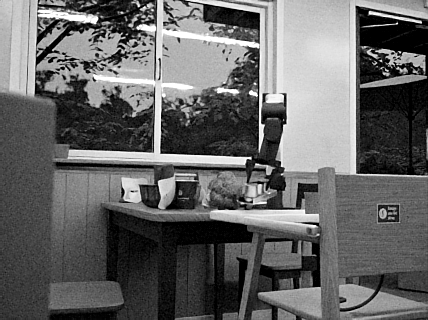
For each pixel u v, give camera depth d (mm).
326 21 3213
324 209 1034
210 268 2811
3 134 102
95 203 2577
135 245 2648
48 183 113
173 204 1912
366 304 1192
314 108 3144
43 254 111
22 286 106
